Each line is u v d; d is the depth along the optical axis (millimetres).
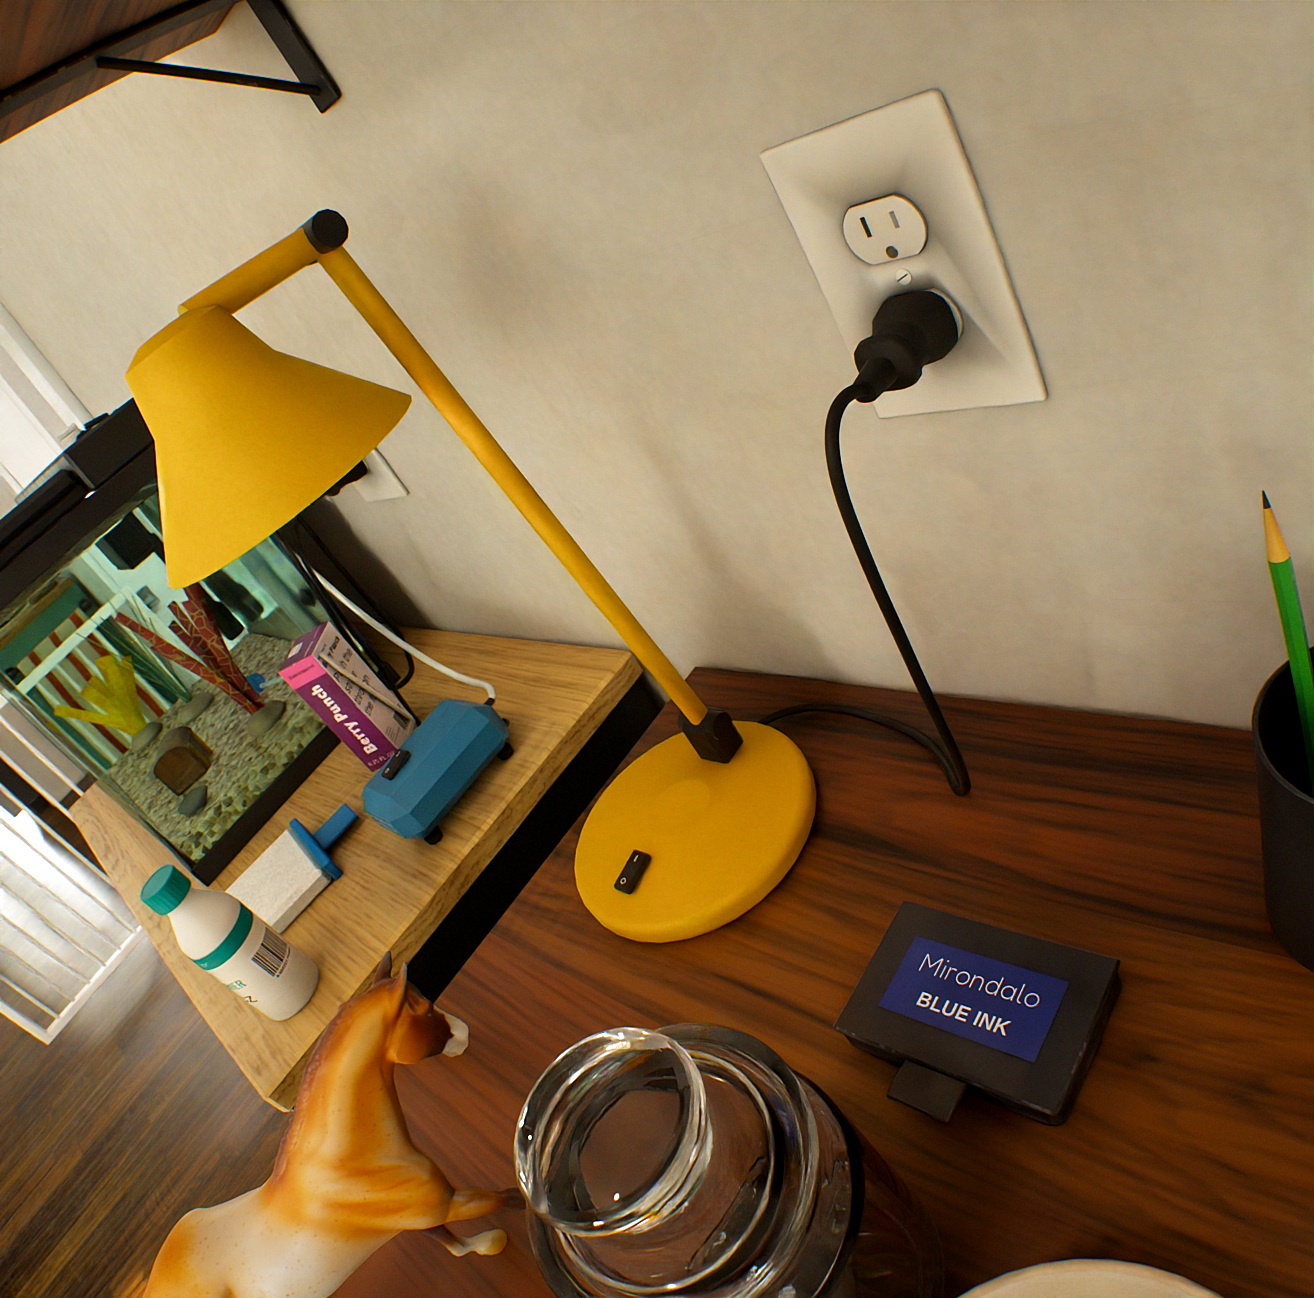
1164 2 207
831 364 381
